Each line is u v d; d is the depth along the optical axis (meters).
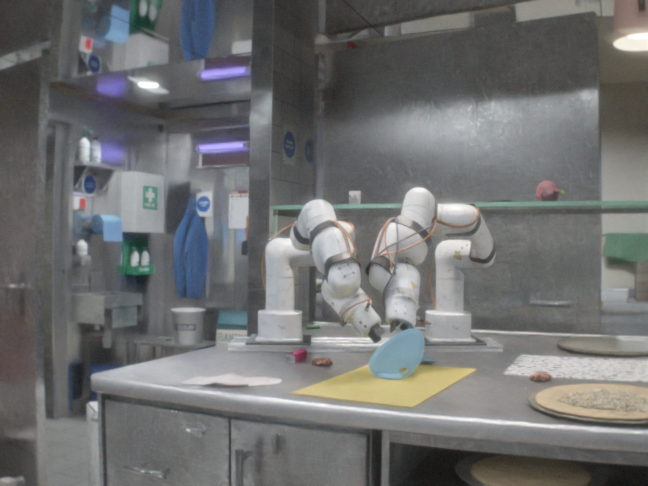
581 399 1.172
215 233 5.387
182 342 5.069
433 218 1.662
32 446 2.821
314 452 1.240
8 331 2.928
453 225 1.669
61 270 4.487
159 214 5.304
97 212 4.834
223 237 5.357
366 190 2.724
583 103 2.260
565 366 1.590
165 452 1.371
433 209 1.664
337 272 1.462
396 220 1.597
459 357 1.743
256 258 2.591
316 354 1.781
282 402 1.241
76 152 4.625
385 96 2.685
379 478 1.264
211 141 5.421
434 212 1.670
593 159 2.240
